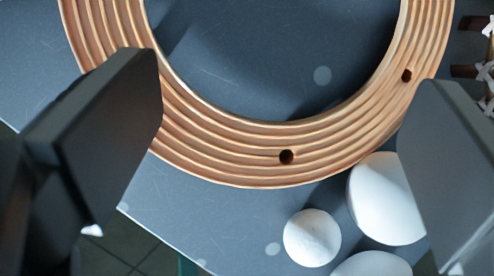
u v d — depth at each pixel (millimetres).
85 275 1267
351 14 203
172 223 214
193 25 180
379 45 215
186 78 188
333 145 205
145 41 158
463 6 224
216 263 234
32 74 164
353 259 243
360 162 212
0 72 159
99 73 55
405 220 188
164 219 212
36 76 165
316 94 214
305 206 239
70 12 145
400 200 186
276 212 234
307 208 240
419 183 63
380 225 195
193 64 187
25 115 169
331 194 242
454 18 225
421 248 292
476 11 228
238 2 183
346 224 255
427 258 1816
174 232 217
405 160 71
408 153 70
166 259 1344
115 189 57
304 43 201
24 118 170
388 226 192
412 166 67
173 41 180
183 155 181
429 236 56
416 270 1822
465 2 223
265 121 190
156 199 206
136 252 1297
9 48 157
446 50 231
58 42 163
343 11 201
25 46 159
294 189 232
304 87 210
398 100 210
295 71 205
